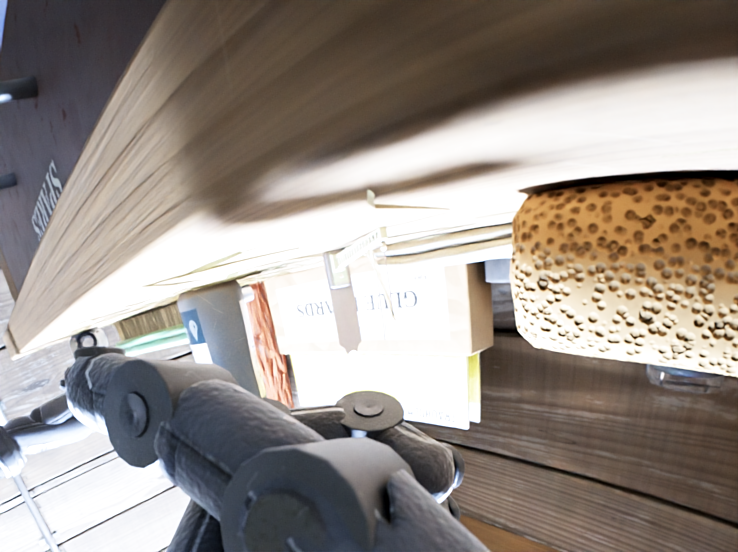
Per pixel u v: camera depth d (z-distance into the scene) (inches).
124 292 5.73
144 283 5.33
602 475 18.49
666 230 1.98
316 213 2.94
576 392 17.78
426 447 3.04
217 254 4.34
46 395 43.49
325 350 24.21
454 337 17.16
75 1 3.30
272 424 2.28
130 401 2.62
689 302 2.11
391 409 3.35
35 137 6.59
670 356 2.46
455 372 18.61
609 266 2.41
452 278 15.63
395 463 2.29
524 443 21.86
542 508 22.67
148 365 2.46
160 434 2.53
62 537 50.53
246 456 2.22
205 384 2.50
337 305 8.95
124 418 2.70
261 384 12.91
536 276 2.91
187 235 2.72
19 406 42.45
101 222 3.61
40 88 5.30
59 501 48.73
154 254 3.22
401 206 2.92
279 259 7.96
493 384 21.78
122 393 2.68
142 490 53.78
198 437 2.37
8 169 9.19
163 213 2.70
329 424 3.38
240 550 2.29
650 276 2.22
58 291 6.22
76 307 5.88
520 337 18.94
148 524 56.04
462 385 18.67
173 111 1.98
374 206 2.60
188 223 2.55
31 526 48.02
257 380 12.67
